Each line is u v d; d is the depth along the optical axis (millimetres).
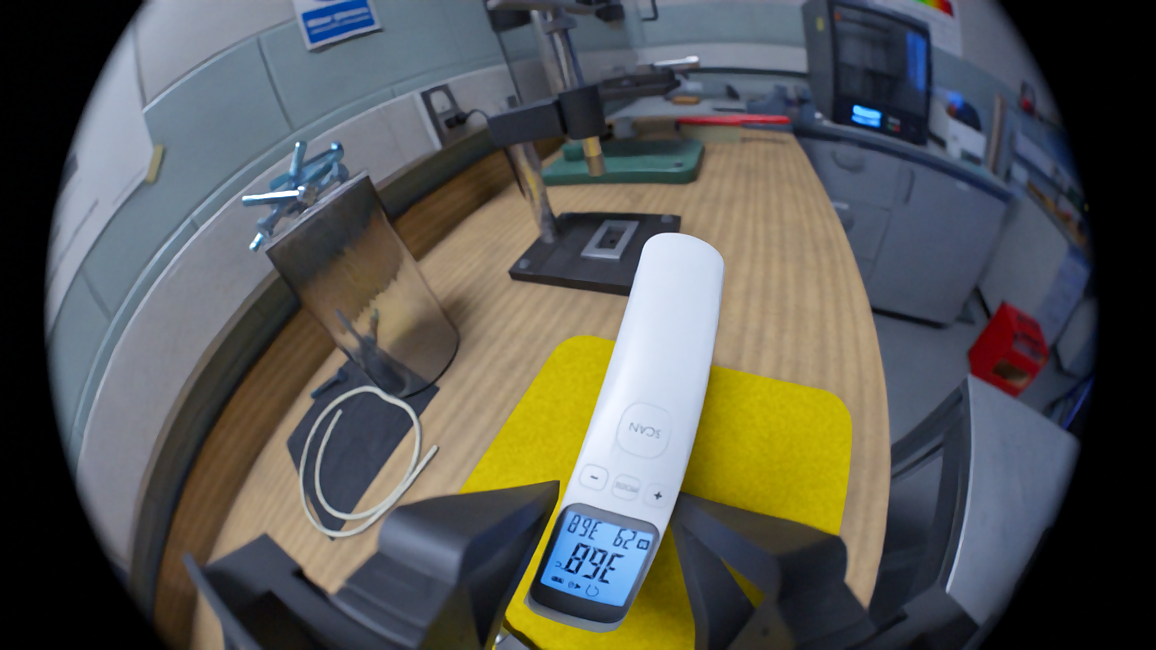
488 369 291
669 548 143
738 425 187
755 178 446
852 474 131
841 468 135
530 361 286
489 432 240
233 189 217
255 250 170
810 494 134
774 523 54
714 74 1161
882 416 145
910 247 717
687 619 106
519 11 397
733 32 939
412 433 254
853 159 668
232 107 168
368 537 179
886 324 999
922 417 640
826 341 210
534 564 153
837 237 294
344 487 218
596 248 352
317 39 233
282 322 327
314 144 285
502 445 225
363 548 171
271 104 224
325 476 229
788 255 296
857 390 169
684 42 1098
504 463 213
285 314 330
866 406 157
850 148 673
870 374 172
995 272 516
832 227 309
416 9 356
